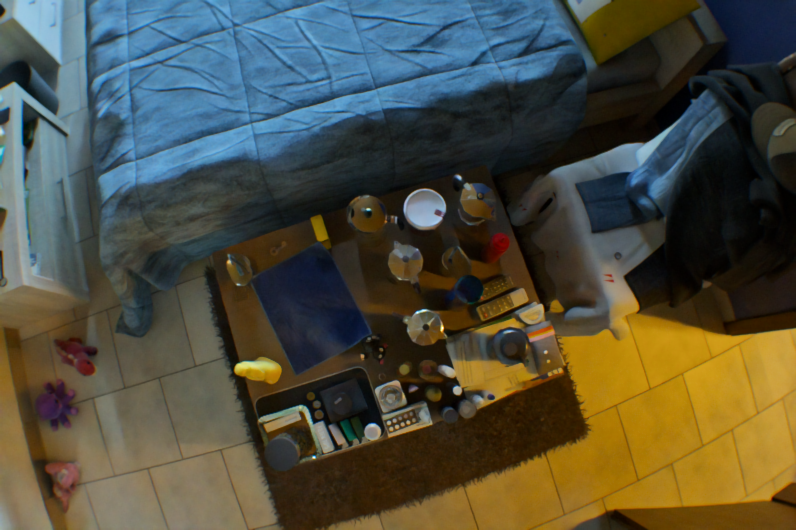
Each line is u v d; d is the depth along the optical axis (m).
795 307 1.442
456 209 1.466
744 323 1.742
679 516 1.594
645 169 1.419
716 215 1.207
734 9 1.282
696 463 1.784
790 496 1.643
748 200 1.101
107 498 1.750
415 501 1.770
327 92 1.461
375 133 1.451
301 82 1.466
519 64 1.485
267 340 1.438
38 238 1.703
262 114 1.449
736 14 1.284
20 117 1.633
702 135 1.172
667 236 1.392
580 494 1.770
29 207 1.728
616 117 1.829
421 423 1.315
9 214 1.502
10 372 1.749
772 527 1.336
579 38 1.563
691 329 1.892
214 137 1.435
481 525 1.751
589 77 1.548
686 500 1.754
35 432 1.771
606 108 1.700
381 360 1.416
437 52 1.490
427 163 1.580
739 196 1.115
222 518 1.749
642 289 1.419
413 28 1.507
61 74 2.123
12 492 1.492
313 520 1.749
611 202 1.470
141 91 1.467
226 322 1.870
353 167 1.496
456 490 1.754
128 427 1.810
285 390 1.407
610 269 1.437
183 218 1.430
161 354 1.868
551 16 1.485
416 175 1.662
